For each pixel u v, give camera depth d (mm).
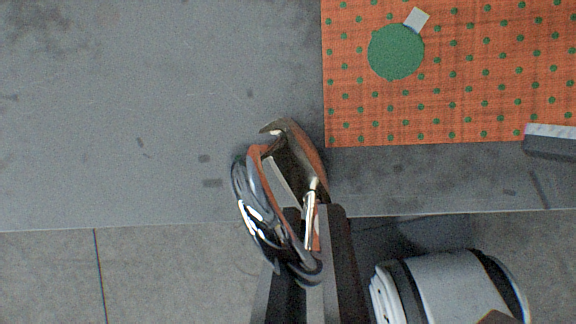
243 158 63
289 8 178
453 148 177
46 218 210
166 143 195
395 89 174
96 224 207
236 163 62
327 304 61
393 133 177
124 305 1216
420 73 172
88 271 1215
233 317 1173
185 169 196
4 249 1242
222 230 1137
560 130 75
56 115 200
